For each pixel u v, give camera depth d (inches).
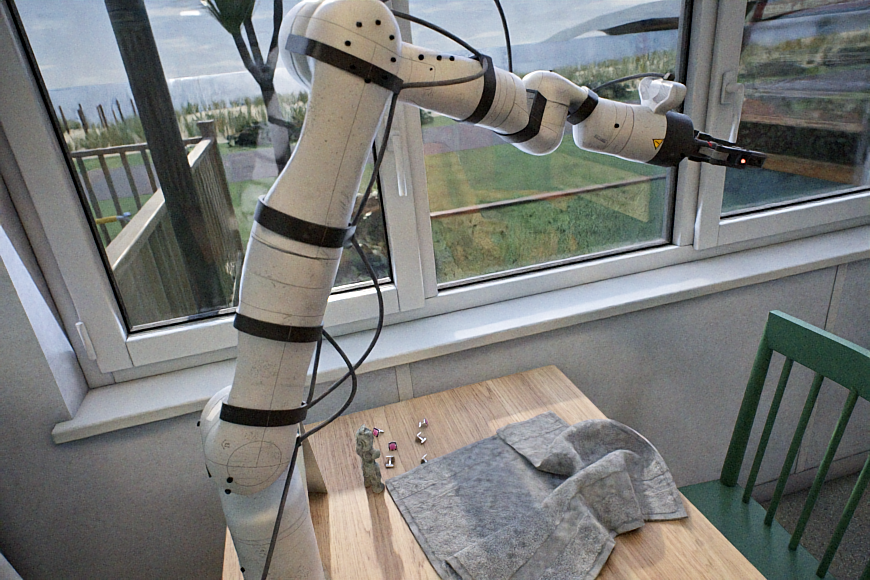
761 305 57.54
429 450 39.87
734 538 44.02
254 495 25.02
